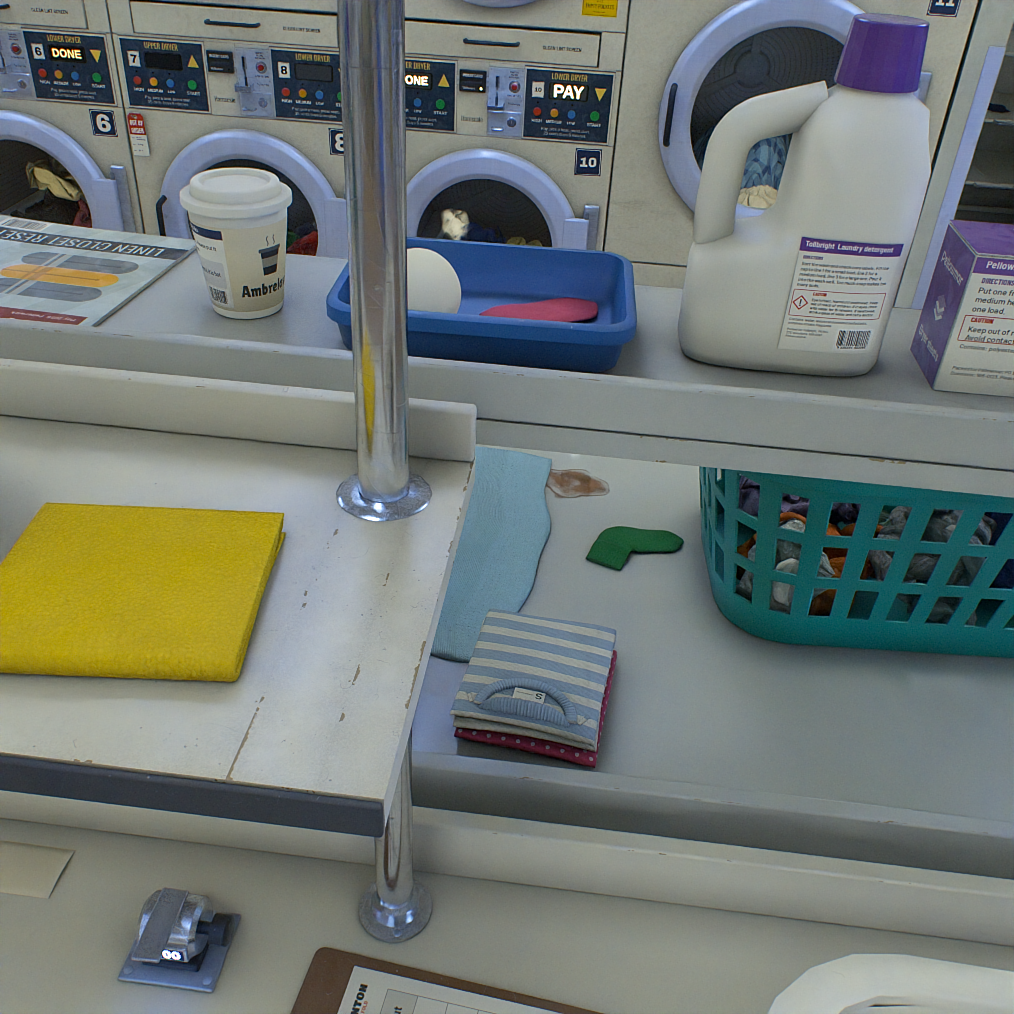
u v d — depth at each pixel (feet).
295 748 1.445
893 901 2.759
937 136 9.811
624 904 2.871
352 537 1.881
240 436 2.143
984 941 2.815
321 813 1.387
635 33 9.589
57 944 2.683
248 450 2.121
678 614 3.967
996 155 16.864
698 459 2.276
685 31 9.531
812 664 3.762
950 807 3.226
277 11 10.758
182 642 1.545
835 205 2.293
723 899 2.838
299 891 2.853
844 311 2.430
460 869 2.895
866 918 2.815
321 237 10.977
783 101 2.281
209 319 2.665
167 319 2.652
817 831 2.938
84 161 10.791
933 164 10.017
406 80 10.051
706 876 2.788
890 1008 1.751
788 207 2.359
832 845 2.966
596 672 3.428
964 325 2.422
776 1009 1.704
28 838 2.955
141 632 1.558
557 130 10.166
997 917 2.749
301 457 2.109
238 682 1.550
